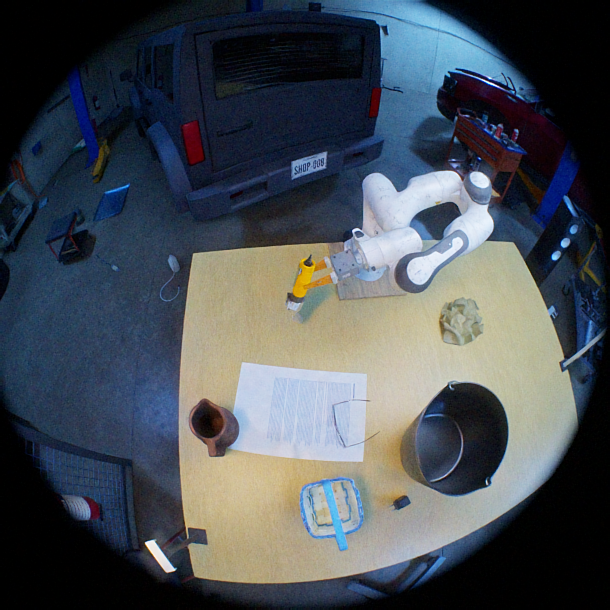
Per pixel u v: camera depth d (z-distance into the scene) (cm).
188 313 105.8
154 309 207.6
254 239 247.4
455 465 72.2
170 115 147.0
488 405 67.2
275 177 186.0
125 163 344.6
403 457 71.8
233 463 76.3
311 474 74.9
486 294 111.7
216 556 56.4
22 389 153.8
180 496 132.9
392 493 69.8
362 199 281.0
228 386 90.7
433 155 353.5
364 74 165.2
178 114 131.5
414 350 97.9
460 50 451.0
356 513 61.2
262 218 262.4
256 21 100.8
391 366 94.7
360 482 72.9
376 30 133.2
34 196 323.7
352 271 78.6
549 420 74.6
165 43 113.1
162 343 192.1
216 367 94.3
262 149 177.4
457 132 256.7
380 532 62.0
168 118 153.7
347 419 84.9
